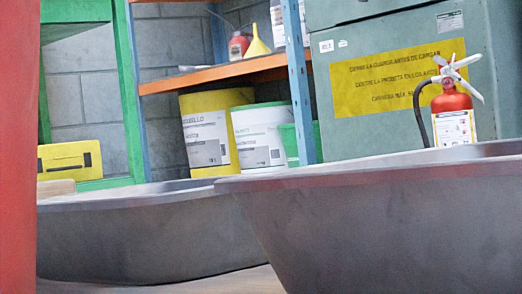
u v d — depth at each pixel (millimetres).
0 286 239
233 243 452
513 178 251
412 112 2754
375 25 2832
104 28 4009
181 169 4185
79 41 3938
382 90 2834
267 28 4035
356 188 292
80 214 452
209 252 444
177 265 436
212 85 3811
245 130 3576
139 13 4112
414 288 291
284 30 3251
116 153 4005
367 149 2904
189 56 4246
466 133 2448
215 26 4273
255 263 467
